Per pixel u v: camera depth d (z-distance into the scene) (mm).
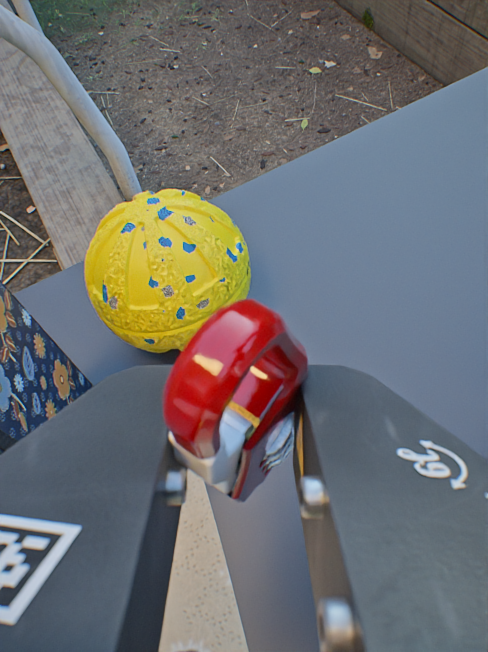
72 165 612
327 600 58
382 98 1483
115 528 64
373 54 1583
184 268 220
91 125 493
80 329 292
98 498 70
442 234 300
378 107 1461
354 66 1568
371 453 80
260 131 1464
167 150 1463
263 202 327
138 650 60
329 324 278
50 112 667
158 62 1680
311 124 1458
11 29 400
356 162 336
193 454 79
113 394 98
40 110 671
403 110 356
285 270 299
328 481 73
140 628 61
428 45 1457
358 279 290
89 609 53
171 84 1615
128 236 220
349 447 81
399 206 314
